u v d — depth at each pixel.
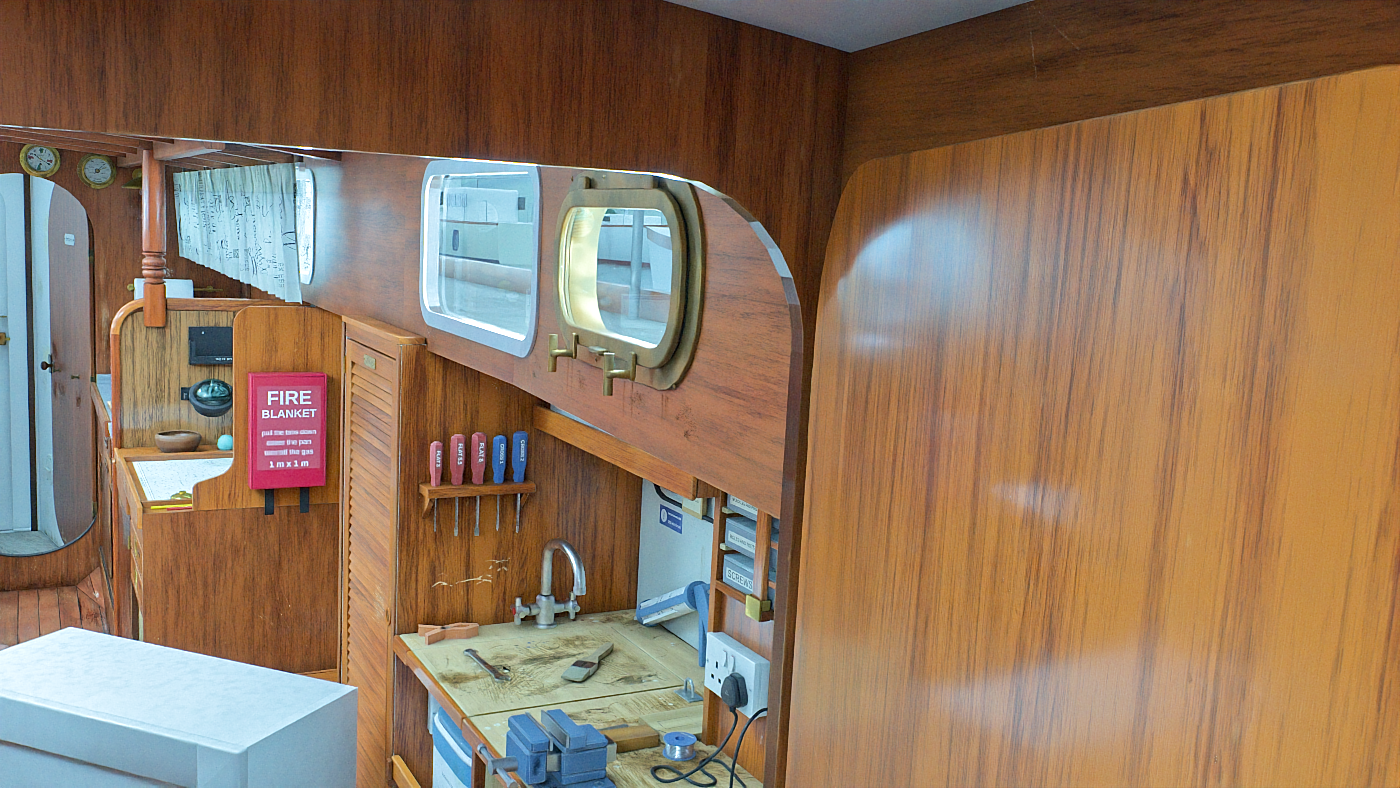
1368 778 0.321
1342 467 0.336
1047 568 0.532
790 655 1.086
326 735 2.429
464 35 0.872
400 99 0.858
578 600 2.607
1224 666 0.391
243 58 0.806
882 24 0.911
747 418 1.206
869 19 0.902
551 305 1.774
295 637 3.395
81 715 2.312
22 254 6.137
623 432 1.515
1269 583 0.368
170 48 0.785
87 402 5.480
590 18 0.914
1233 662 0.386
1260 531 0.374
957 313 0.664
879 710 0.788
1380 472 0.320
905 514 0.747
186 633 3.258
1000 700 0.581
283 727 2.302
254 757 2.233
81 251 5.432
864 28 0.932
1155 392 0.442
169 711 2.346
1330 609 0.339
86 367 5.464
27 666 2.529
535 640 2.440
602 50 0.922
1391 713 0.313
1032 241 0.562
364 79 0.844
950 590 0.658
